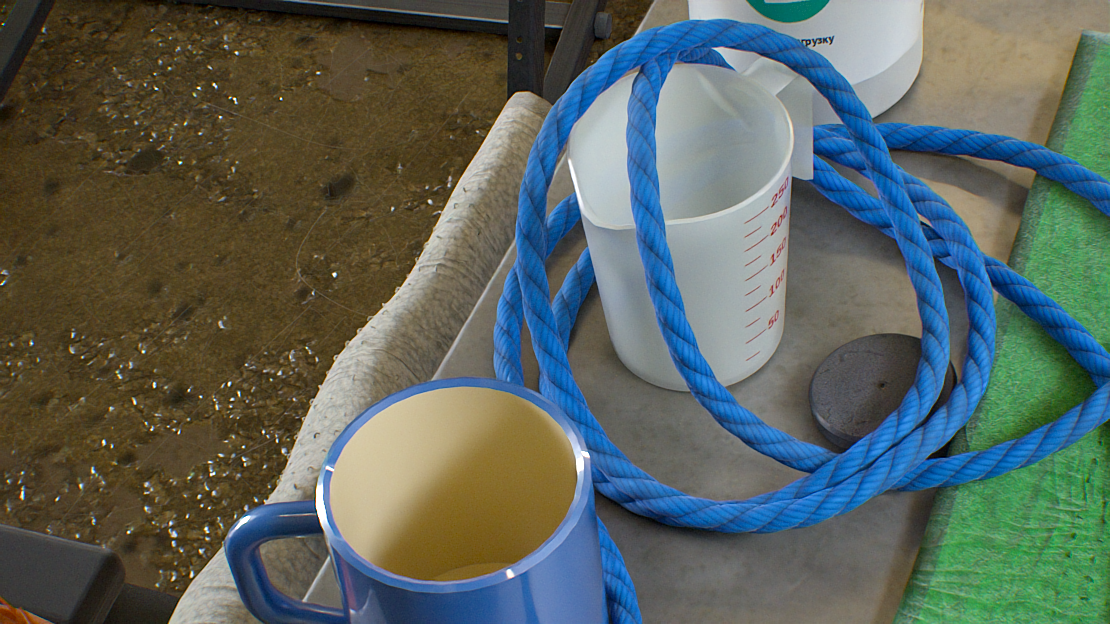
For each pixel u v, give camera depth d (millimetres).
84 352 2223
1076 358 988
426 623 857
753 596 948
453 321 1128
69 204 2334
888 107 1088
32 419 2182
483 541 951
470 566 958
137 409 2179
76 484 2136
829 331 1022
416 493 926
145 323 2237
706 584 953
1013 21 1119
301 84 2403
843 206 1049
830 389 992
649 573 959
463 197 1162
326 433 1086
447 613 852
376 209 2297
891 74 1078
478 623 856
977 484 962
